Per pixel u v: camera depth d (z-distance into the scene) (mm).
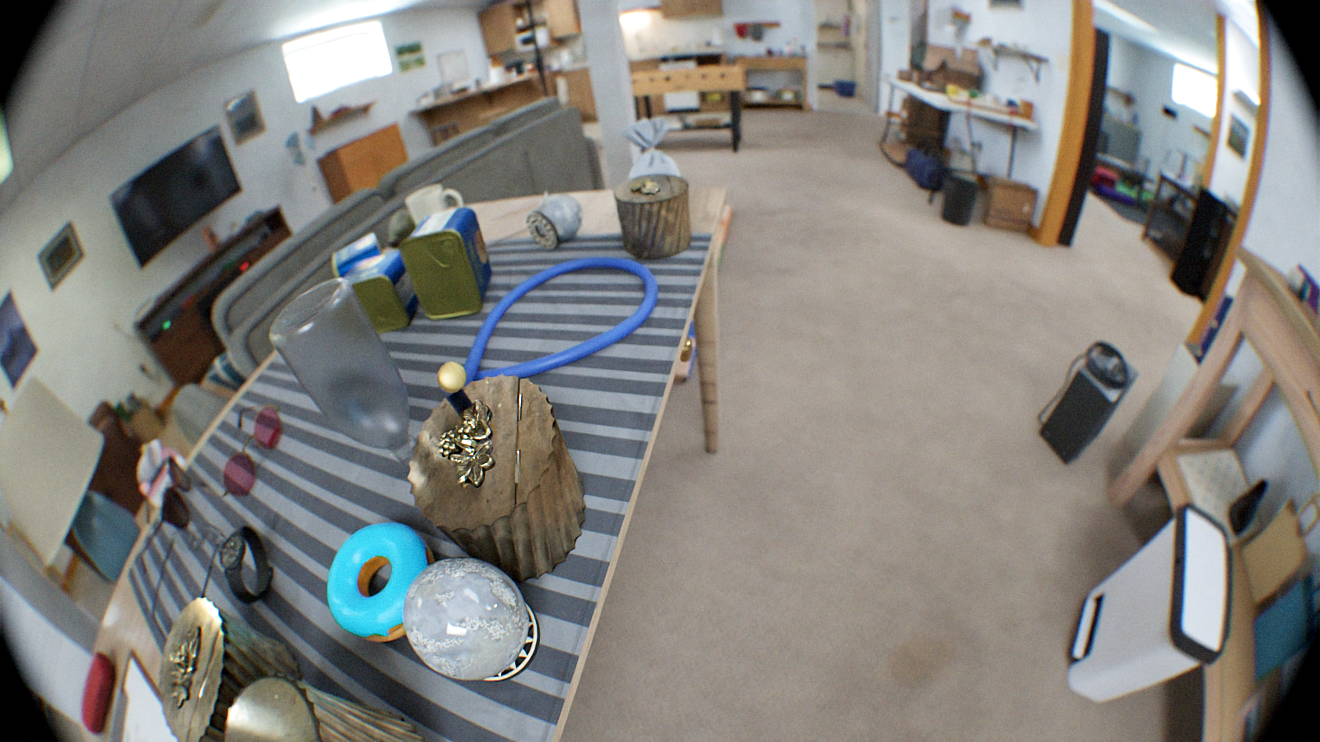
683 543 1041
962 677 648
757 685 754
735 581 947
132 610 187
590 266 575
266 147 2483
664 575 982
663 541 1051
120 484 890
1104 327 1374
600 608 267
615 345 448
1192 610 252
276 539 295
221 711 109
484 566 216
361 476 350
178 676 107
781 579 933
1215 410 553
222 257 2314
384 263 512
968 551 873
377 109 3660
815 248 2066
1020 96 1865
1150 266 1742
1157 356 1164
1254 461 359
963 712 586
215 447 401
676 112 5271
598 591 261
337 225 801
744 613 885
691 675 791
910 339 1490
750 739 664
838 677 732
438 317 528
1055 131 1579
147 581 226
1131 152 3180
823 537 995
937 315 1576
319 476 353
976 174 2213
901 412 1246
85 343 1055
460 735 186
